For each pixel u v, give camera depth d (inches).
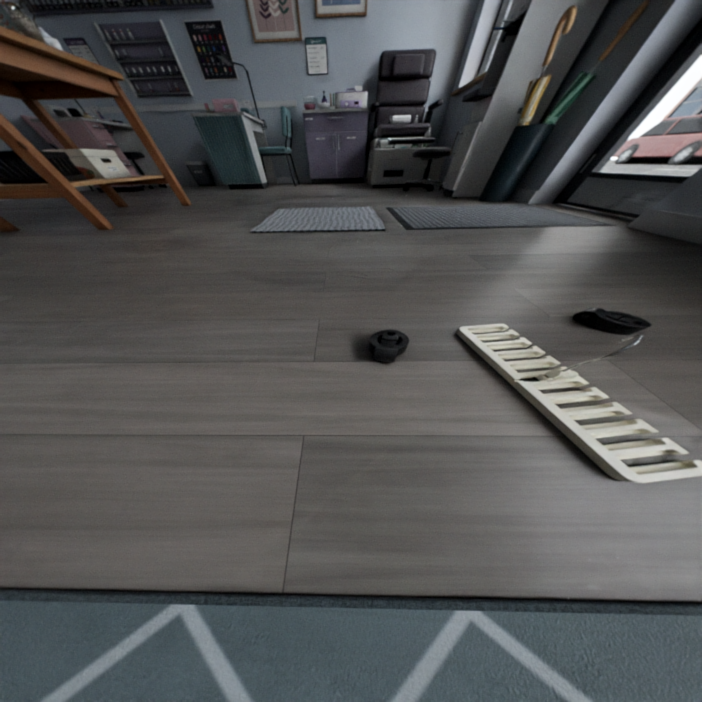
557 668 5.70
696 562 7.26
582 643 5.99
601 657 5.81
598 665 5.72
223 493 9.06
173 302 21.71
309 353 15.54
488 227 41.40
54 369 14.85
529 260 28.30
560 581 7.00
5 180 42.16
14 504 8.92
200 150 121.67
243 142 94.93
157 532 8.15
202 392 13.09
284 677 5.69
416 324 17.96
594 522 8.10
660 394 12.30
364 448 10.35
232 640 6.15
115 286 24.89
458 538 7.84
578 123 48.05
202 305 21.13
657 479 8.59
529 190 60.23
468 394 12.57
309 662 5.85
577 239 34.77
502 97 51.48
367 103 105.29
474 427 11.04
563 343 15.78
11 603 6.76
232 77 98.09
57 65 39.26
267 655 5.95
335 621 6.36
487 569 7.24
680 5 34.28
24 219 58.98
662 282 22.77
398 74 93.15
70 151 49.22
